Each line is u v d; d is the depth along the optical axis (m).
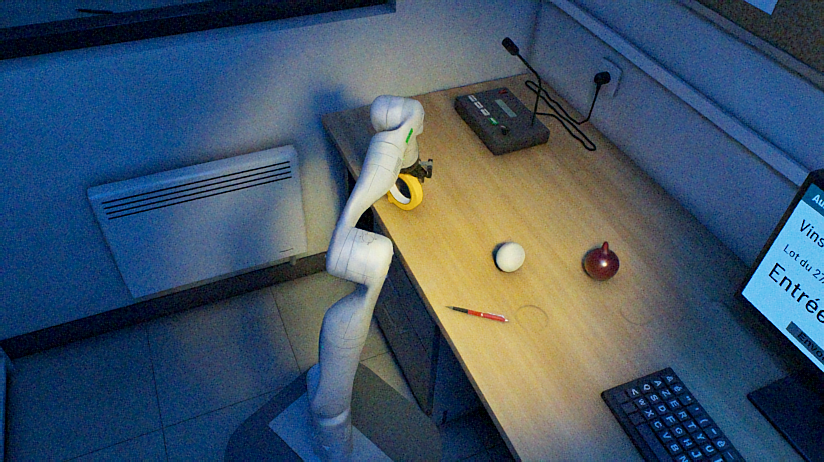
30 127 1.591
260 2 1.698
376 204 1.584
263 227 2.035
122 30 1.589
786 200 1.342
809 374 1.248
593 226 1.557
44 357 2.075
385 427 1.618
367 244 1.043
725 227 1.517
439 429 1.945
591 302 1.377
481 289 1.392
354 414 1.641
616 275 1.439
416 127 1.197
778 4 1.231
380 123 1.201
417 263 1.441
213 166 1.827
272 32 1.687
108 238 1.818
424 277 1.411
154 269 1.965
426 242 1.493
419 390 1.867
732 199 1.475
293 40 1.728
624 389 1.201
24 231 1.778
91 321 2.094
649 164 1.707
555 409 1.182
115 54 1.563
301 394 1.678
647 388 1.199
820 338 1.106
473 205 1.597
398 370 2.094
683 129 1.561
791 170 1.292
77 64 1.536
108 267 1.982
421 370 1.788
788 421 1.170
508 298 1.376
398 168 1.150
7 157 1.618
